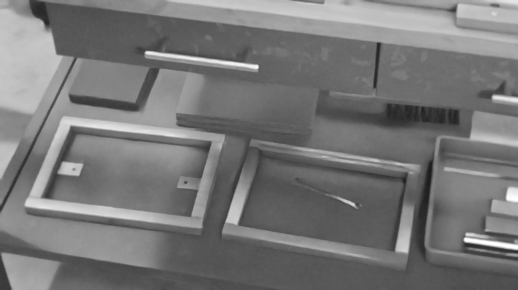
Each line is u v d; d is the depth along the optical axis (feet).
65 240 6.454
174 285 7.079
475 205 6.592
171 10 4.608
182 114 7.082
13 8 9.289
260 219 6.552
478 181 6.738
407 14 4.475
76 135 7.113
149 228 6.499
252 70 4.708
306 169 6.854
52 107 7.368
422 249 6.362
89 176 6.838
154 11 4.634
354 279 6.207
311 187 6.717
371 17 4.464
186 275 6.268
